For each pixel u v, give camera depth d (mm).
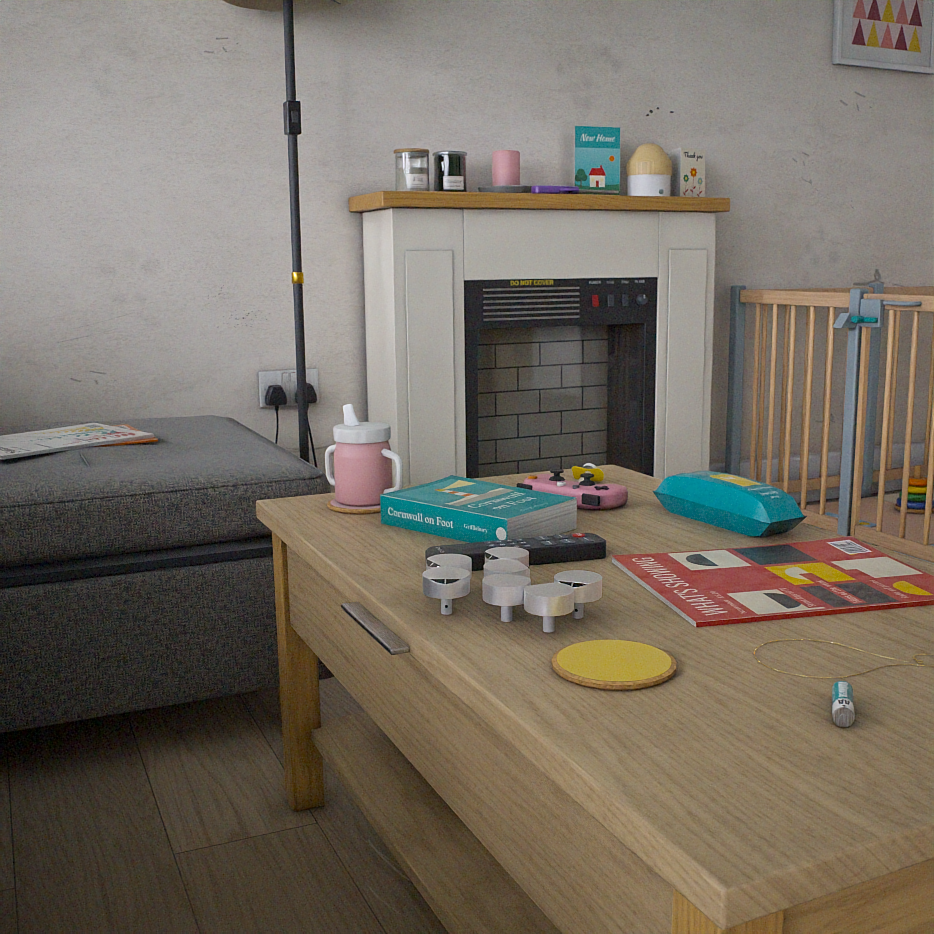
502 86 2651
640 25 2780
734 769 648
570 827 718
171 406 2451
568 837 722
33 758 1613
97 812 1450
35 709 1512
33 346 2305
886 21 3095
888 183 3219
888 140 3191
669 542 1179
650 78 2819
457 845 1144
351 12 2465
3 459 1677
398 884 1276
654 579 1024
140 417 2426
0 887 1269
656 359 2718
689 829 579
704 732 700
